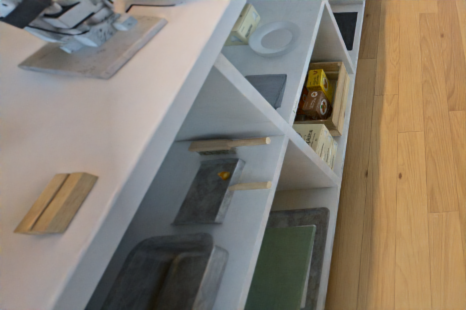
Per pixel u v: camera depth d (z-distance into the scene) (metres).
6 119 0.428
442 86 1.802
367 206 1.367
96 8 0.495
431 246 1.274
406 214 1.350
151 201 0.728
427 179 1.451
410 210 1.361
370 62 1.905
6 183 0.374
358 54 1.945
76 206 0.355
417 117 1.664
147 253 0.594
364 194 1.400
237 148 0.817
